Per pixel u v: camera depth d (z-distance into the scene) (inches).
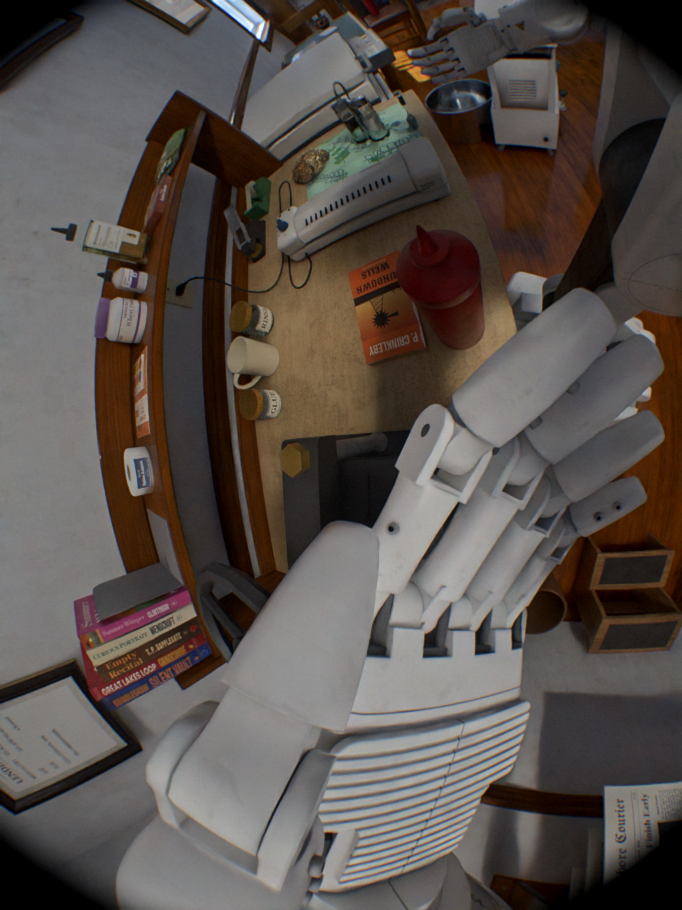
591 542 29.11
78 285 11.05
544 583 29.55
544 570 2.33
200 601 8.26
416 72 25.21
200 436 21.10
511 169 26.76
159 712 12.94
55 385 10.88
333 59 8.25
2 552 7.13
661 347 19.84
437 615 2.15
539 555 2.37
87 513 12.69
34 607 8.08
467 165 31.56
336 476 9.83
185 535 19.22
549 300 15.59
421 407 15.14
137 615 9.58
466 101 21.95
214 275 20.75
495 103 14.98
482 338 12.38
